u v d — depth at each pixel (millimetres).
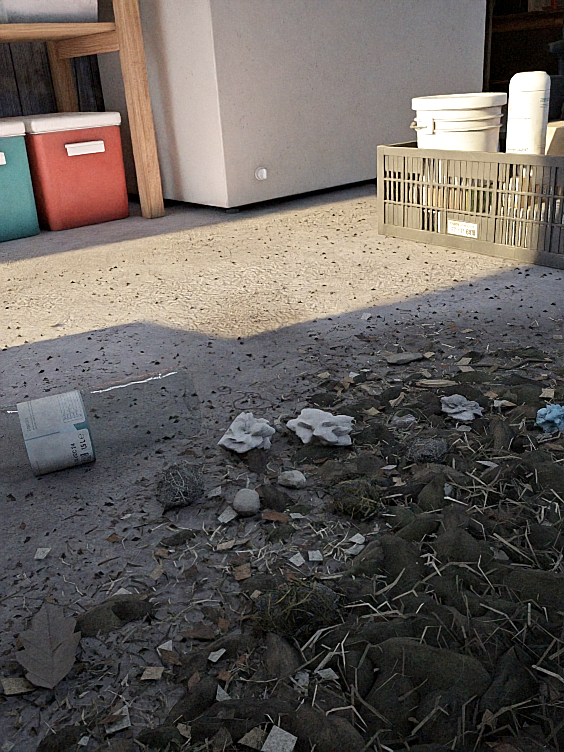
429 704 455
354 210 2194
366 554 618
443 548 607
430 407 882
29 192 2100
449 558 598
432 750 422
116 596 591
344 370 1027
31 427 769
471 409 847
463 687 461
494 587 577
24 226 2115
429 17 2541
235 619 571
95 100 2646
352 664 499
